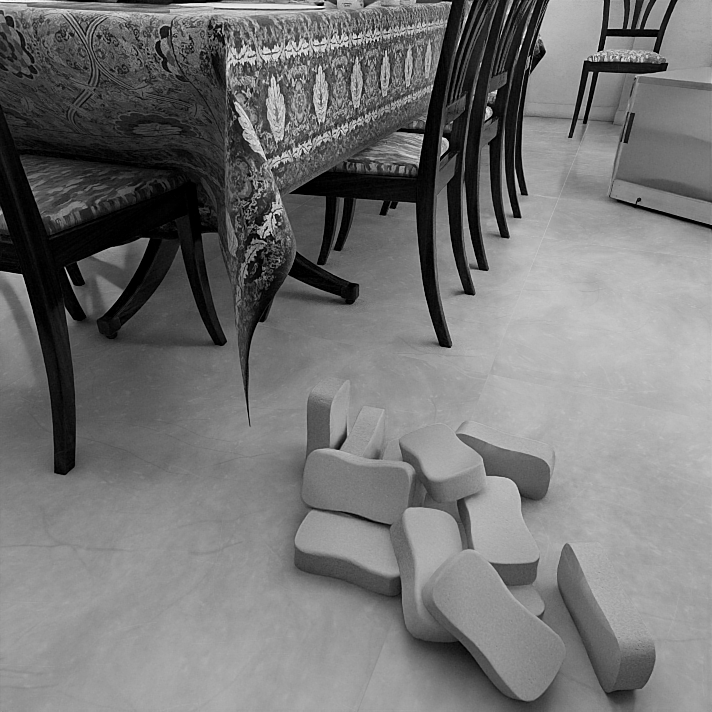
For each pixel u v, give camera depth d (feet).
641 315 5.750
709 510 3.601
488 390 4.643
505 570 2.887
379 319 5.629
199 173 4.145
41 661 2.764
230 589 3.085
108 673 2.715
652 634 2.908
